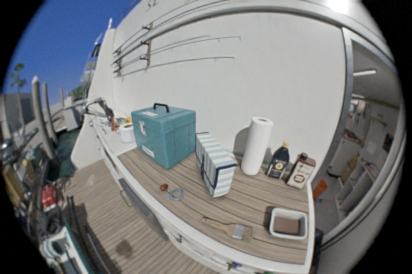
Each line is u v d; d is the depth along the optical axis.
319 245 0.327
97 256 0.343
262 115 0.577
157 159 0.592
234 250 0.225
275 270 0.123
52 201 0.470
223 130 0.745
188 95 0.815
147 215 0.456
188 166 0.608
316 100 0.381
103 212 0.875
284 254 0.163
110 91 1.767
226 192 0.414
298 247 0.163
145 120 0.541
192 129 0.663
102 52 1.331
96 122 1.219
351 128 1.159
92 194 1.043
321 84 0.339
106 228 0.705
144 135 0.596
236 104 0.643
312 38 0.275
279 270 0.117
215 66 0.634
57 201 0.584
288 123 0.505
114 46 1.421
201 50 0.643
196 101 0.792
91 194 1.036
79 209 0.732
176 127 0.547
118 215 0.920
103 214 0.851
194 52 0.674
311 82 0.371
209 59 0.638
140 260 0.519
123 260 0.451
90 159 1.631
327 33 0.201
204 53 0.640
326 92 0.333
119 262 0.411
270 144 0.594
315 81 0.355
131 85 1.271
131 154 0.662
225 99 0.671
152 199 0.400
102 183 1.288
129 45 1.043
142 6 0.793
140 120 0.575
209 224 0.311
